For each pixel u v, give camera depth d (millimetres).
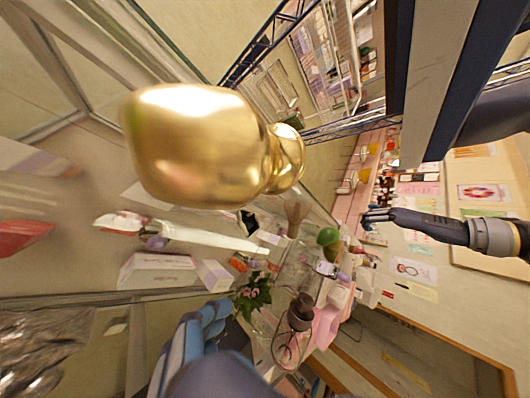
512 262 1579
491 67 174
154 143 54
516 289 1556
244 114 65
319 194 2587
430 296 1842
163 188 66
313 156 2264
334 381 1661
